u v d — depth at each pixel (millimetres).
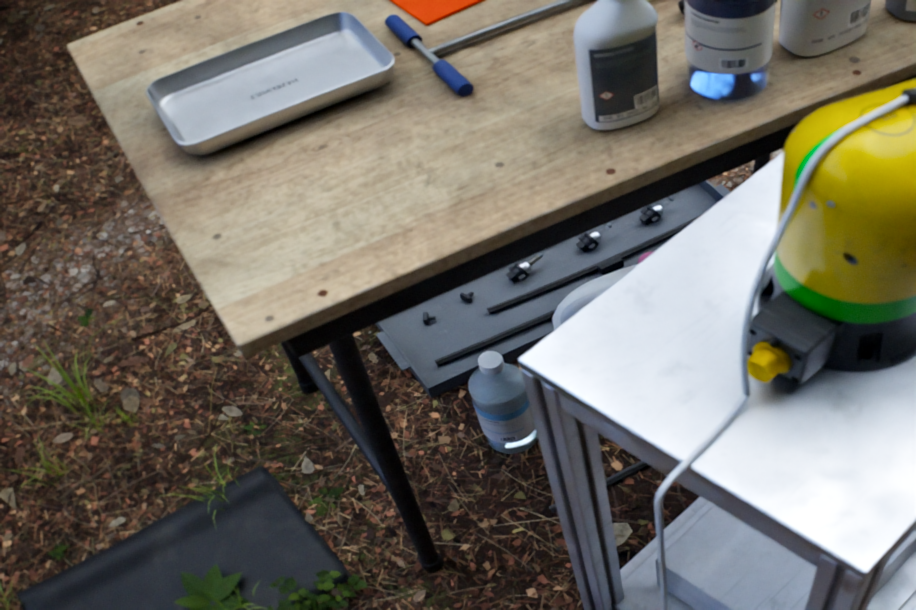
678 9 1279
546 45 1240
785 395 947
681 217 2152
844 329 924
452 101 1183
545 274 2068
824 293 893
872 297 882
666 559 1443
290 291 1020
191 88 1195
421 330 1990
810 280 890
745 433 924
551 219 1089
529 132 1149
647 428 928
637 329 993
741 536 1463
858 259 842
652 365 968
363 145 1142
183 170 1127
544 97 1183
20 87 2472
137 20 1301
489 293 2041
